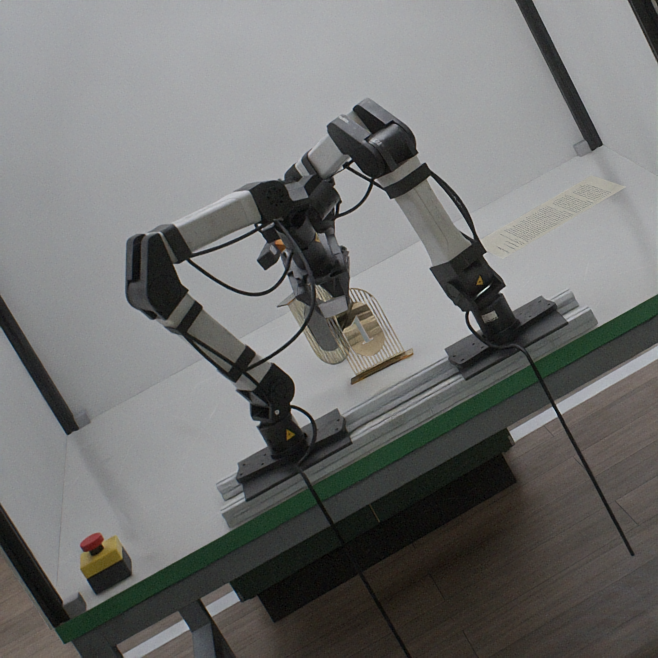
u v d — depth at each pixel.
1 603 5.517
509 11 4.075
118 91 3.889
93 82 3.873
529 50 4.103
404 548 4.565
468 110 4.093
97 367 3.985
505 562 4.240
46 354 3.951
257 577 4.430
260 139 3.986
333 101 4.012
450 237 3.109
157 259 2.925
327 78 3.999
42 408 3.860
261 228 3.039
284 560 4.443
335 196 3.141
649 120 3.539
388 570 4.488
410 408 3.060
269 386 3.048
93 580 3.008
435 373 3.205
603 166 3.996
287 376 3.068
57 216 3.904
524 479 4.622
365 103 3.117
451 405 3.077
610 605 3.834
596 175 3.956
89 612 2.969
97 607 2.971
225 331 3.015
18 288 3.910
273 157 4.000
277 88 3.975
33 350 3.934
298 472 3.013
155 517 3.230
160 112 3.920
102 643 2.994
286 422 3.066
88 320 3.961
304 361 3.679
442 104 4.075
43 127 3.863
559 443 4.730
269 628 4.489
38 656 4.994
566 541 4.198
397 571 4.460
